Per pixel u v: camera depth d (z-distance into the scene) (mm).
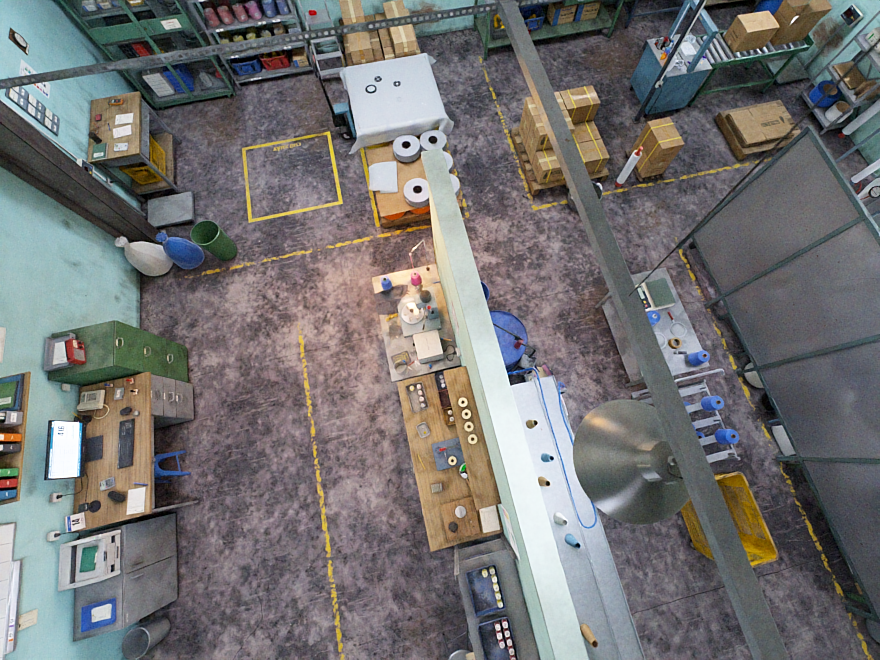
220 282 4819
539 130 4709
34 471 3115
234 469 4154
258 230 5044
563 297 4764
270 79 5837
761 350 4083
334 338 4601
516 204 5170
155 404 3719
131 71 5117
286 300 4747
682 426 991
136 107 4645
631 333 1080
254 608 3766
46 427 3289
